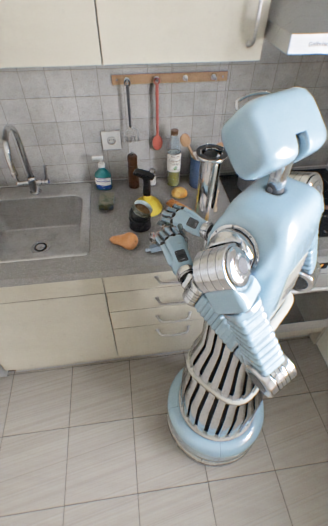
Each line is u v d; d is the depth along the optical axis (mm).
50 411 1742
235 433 1401
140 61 993
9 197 1523
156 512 1452
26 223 1611
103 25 916
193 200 1529
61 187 1584
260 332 702
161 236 1054
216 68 1333
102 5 883
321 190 853
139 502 1476
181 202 1517
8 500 1475
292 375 764
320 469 1572
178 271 979
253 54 1022
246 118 578
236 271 620
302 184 725
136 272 1253
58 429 1682
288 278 757
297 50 886
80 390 1821
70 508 1458
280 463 1588
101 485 1518
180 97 1396
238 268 625
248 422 1376
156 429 1687
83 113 1388
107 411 1745
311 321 1728
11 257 1258
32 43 923
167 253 1007
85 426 1693
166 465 1576
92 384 1845
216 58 1016
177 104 1415
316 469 1572
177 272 983
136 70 1297
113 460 1588
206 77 1346
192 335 1742
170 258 1003
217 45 991
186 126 1492
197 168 1506
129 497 1488
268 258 671
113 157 1552
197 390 1297
